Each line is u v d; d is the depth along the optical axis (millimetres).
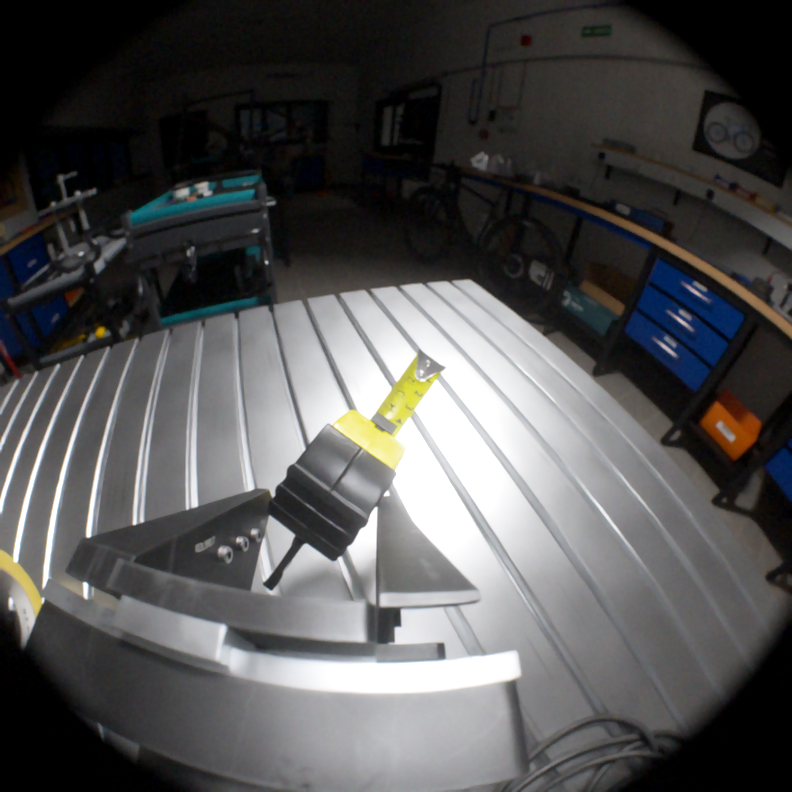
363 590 191
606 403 355
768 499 1000
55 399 273
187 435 269
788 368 904
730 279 789
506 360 413
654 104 1095
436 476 265
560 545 232
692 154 1059
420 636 169
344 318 443
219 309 953
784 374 934
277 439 279
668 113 1048
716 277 848
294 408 325
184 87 3543
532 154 2245
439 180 3668
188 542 68
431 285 554
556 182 2151
